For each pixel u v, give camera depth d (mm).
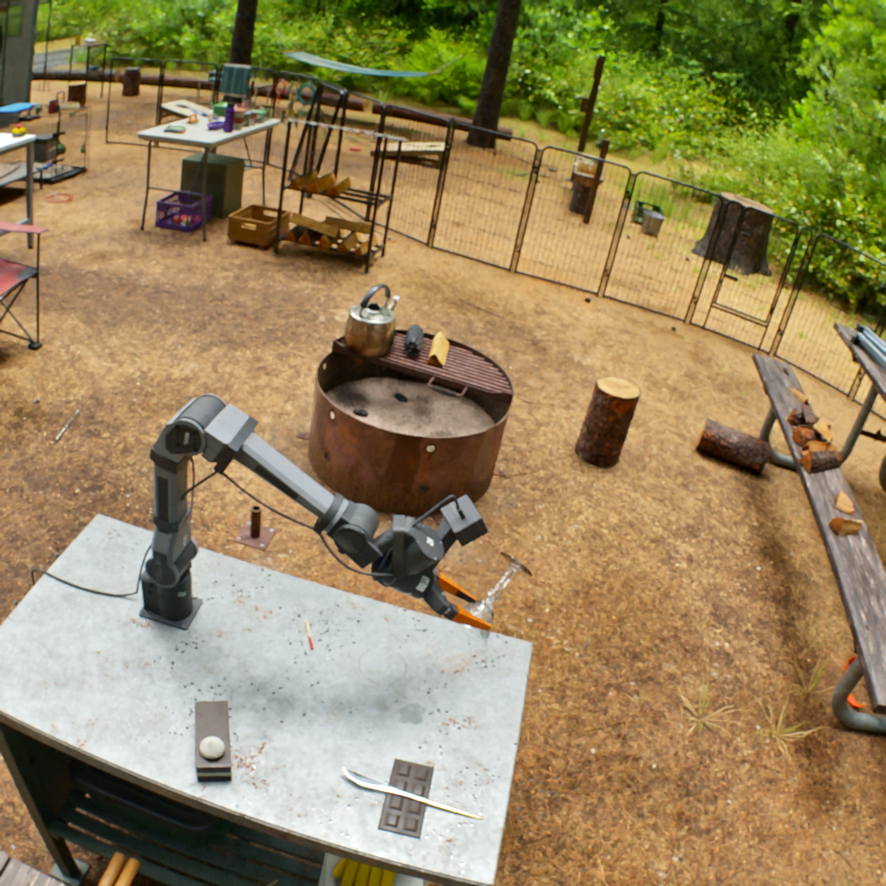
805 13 12486
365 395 3223
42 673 1076
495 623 2440
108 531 1386
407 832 984
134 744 1015
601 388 3239
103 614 1212
